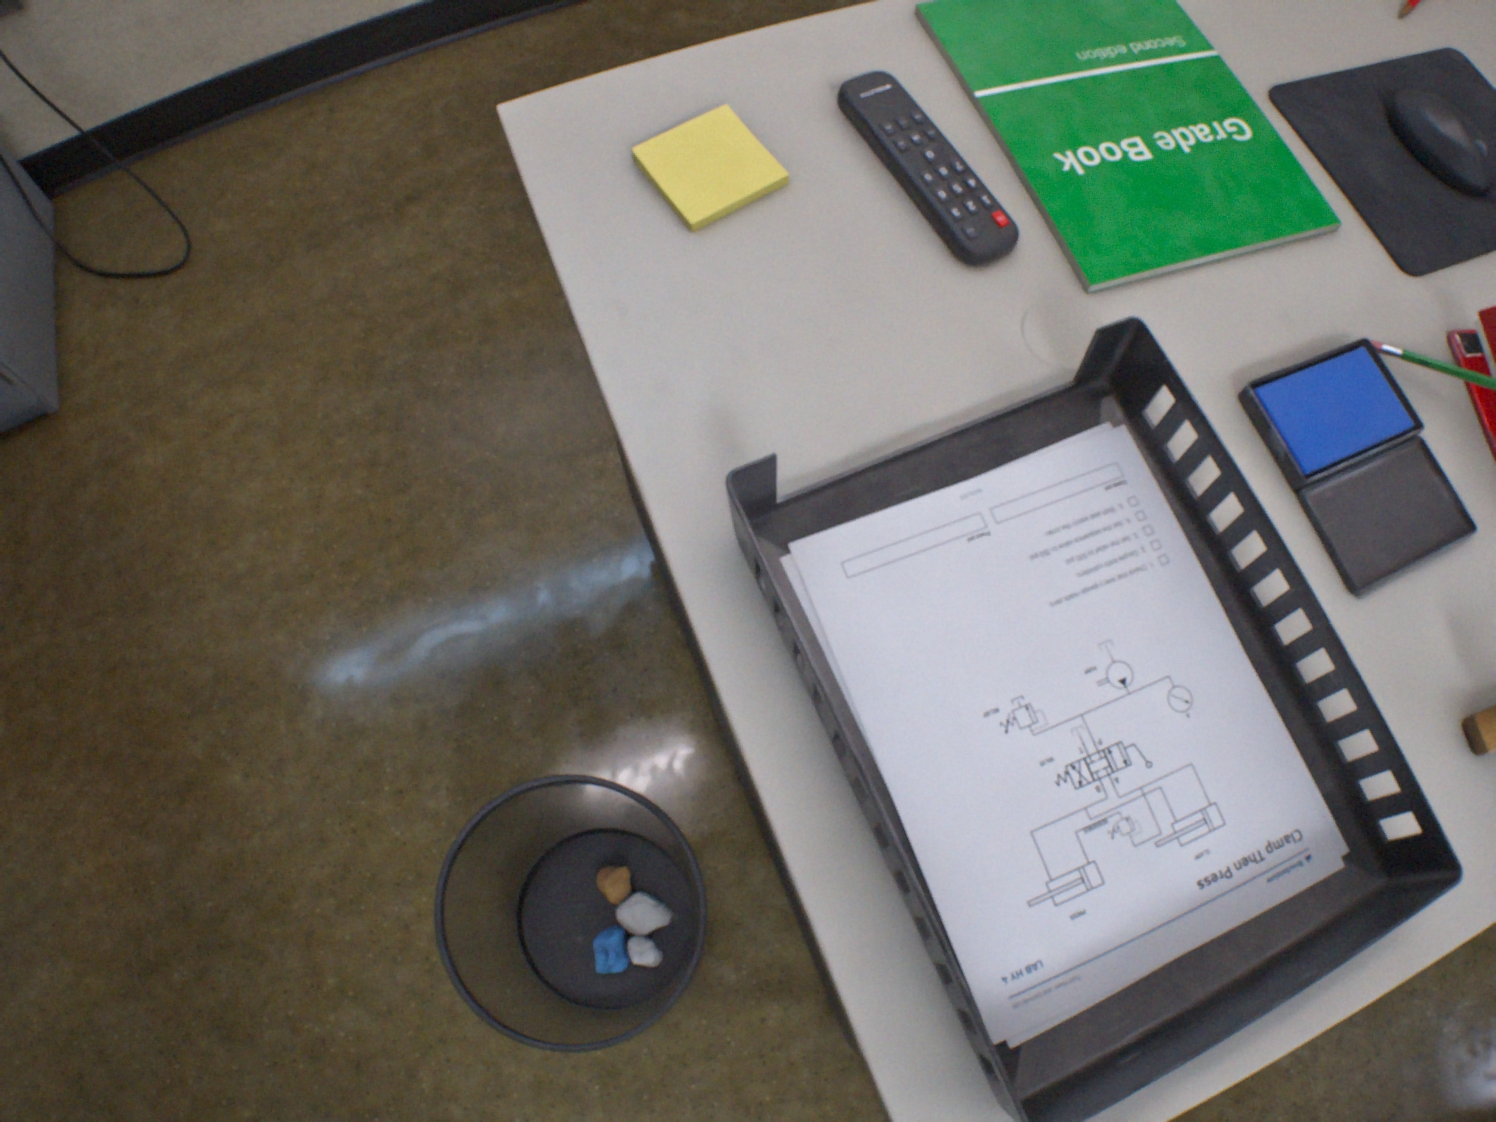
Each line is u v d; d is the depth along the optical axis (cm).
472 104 167.4
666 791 124.5
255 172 163.3
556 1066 112.3
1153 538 56.1
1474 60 72.7
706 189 65.1
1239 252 64.0
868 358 61.2
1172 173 65.7
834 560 55.8
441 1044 113.1
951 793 51.1
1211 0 74.3
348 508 139.1
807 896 49.8
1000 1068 40.7
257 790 124.4
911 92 69.5
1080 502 56.9
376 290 152.8
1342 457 57.1
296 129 166.8
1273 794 50.5
